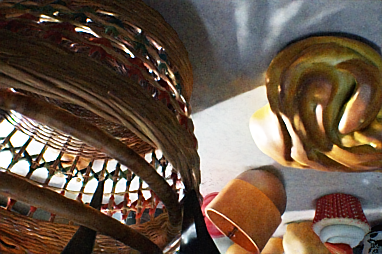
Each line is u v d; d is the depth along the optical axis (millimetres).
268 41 247
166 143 149
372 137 244
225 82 287
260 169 386
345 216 382
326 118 243
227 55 263
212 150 373
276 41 246
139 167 143
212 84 291
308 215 471
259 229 341
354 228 381
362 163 272
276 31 239
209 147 370
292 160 295
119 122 131
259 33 243
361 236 385
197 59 271
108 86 136
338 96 234
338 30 232
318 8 221
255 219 341
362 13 219
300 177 393
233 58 265
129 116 133
